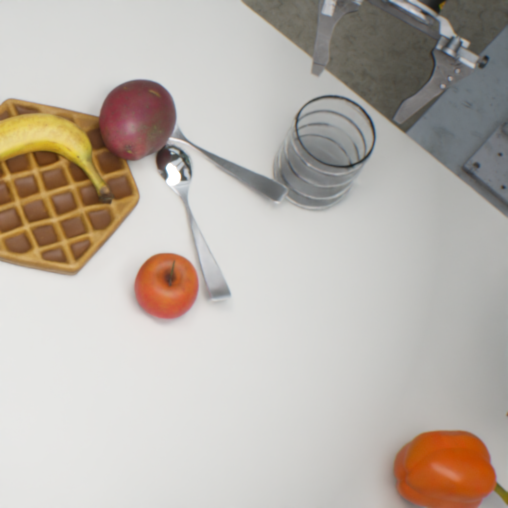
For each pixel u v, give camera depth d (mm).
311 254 1331
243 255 1328
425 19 1269
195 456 1245
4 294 1302
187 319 1299
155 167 1363
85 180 1335
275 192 1332
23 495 1224
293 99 1401
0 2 1433
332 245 1336
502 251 1341
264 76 1410
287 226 1342
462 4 2385
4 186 1333
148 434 1252
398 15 1291
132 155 1308
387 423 1265
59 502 1223
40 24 1424
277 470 1243
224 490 1233
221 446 1250
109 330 1291
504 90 1768
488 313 1313
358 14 2366
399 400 1274
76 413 1257
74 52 1412
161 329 1294
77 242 1311
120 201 1327
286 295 1313
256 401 1269
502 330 1307
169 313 1259
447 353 1295
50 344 1283
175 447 1248
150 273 1259
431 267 1331
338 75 2314
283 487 1236
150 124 1302
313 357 1288
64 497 1225
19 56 1408
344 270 1326
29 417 1254
